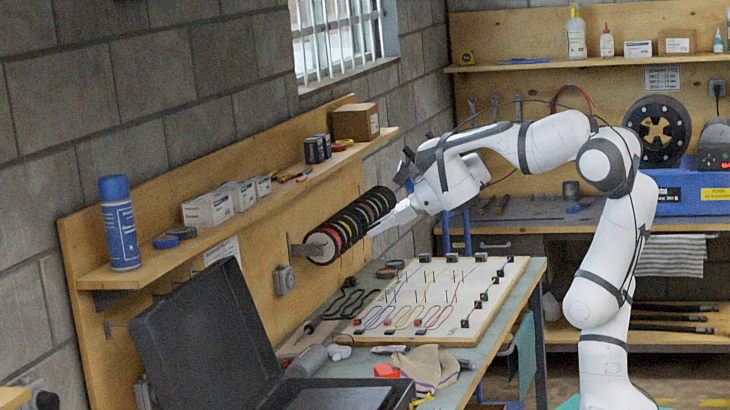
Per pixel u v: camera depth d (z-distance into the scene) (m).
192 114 2.944
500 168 5.579
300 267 3.595
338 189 3.930
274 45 3.458
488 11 5.360
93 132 2.492
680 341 5.074
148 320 2.473
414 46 4.918
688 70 5.246
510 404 5.015
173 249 2.573
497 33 5.383
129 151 2.641
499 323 3.454
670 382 5.138
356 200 3.879
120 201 2.374
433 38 5.220
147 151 2.722
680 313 5.426
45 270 2.318
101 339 2.476
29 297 2.264
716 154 4.872
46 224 2.320
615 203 2.488
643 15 5.215
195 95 2.961
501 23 5.365
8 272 2.203
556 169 5.521
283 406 2.885
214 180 3.012
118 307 2.545
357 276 4.069
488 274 3.906
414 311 3.568
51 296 2.338
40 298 2.300
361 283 3.979
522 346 3.476
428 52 5.138
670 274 4.923
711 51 5.198
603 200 5.407
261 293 3.305
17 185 2.223
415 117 4.948
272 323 3.381
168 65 2.820
